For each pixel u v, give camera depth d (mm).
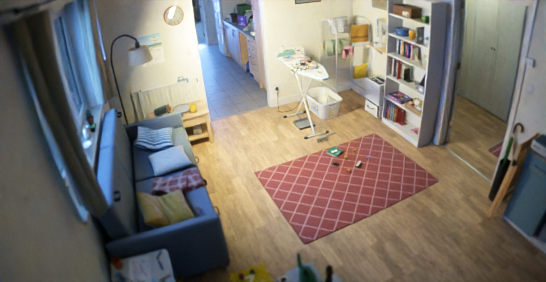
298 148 4175
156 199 2664
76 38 3103
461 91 5130
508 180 2472
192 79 4508
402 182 3437
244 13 6837
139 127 3673
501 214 2798
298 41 4866
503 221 2713
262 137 4464
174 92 4523
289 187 3541
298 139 4355
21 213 1083
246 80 6276
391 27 3888
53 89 1487
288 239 2929
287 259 2734
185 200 2733
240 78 6393
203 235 2398
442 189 3268
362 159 3860
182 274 2511
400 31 3747
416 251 2634
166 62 4286
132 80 4210
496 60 4191
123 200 2483
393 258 2611
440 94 3710
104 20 3692
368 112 4850
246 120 4906
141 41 4017
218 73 6751
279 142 4327
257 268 2660
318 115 4804
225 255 2581
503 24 3835
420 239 2742
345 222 3036
